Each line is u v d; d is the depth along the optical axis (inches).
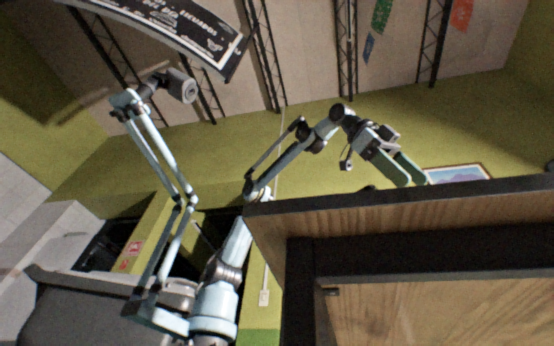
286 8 123.86
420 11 121.59
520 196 8.20
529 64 120.27
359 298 15.17
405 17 123.68
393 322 18.02
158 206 114.72
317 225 10.01
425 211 9.00
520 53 124.72
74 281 47.64
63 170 152.44
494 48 131.12
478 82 132.29
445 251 8.98
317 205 9.58
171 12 73.58
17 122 132.49
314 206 9.58
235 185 119.06
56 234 123.39
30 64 141.90
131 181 135.47
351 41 132.65
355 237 10.17
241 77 149.85
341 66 142.02
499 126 104.52
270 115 156.36
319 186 101.74
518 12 119.64
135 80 155.04
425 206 8.81
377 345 22.92
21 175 131.11
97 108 170.91
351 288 14.19
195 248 133.77
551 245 8.37
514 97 116.47
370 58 138.11
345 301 15.65
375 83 147.79
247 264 150.85
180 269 205.49
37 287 48.57
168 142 159.64
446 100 126.60
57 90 154.78
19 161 131.25
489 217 9.04
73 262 105.24
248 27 130.75
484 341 20.07
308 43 134.53
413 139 110.30
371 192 9.48
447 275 8.59
